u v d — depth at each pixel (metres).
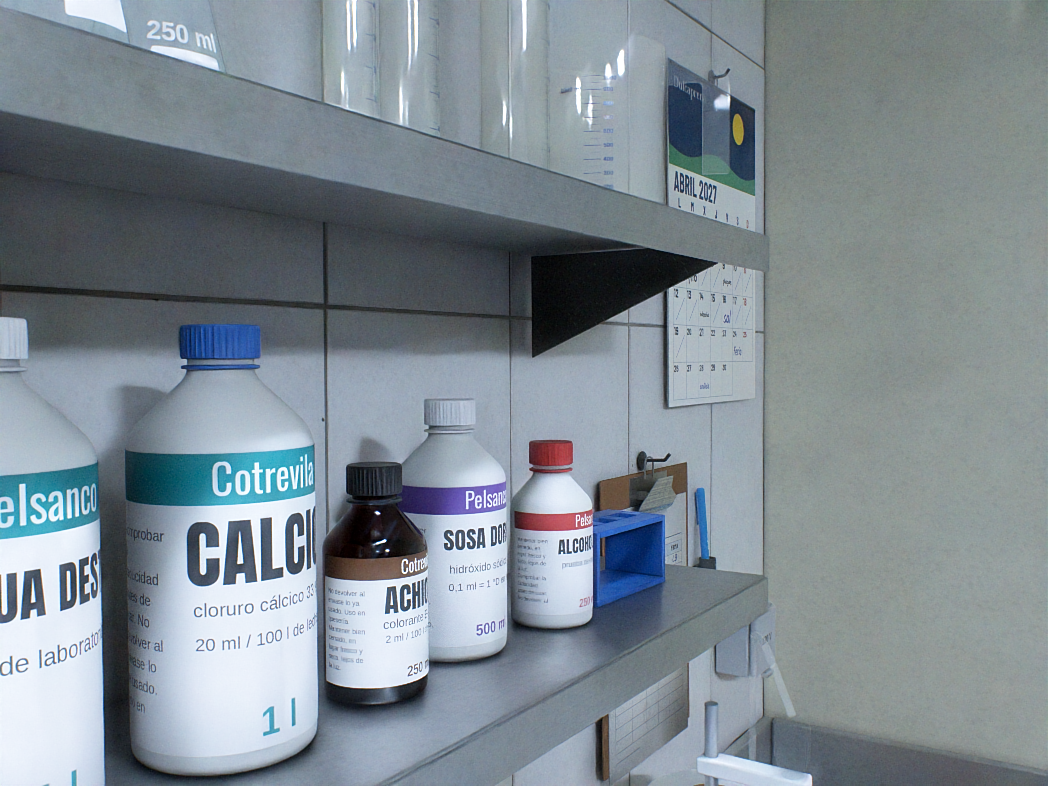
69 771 0.406
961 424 1.383
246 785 0.469
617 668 0.666
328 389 0.739
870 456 1.451
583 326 0.932
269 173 0.535
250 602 0.477
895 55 1.415
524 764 0.571
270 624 0.483
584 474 1.064
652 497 1.144
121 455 0.593
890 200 1.425
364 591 0.568
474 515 0.653
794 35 1.491
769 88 1.514
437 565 0.650
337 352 0.746
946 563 1.399
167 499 0.470
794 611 1.518
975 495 1.376
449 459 0.658
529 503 0.736
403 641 0.576
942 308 1.392
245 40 0.668
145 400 0.606
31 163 0.504
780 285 1.514
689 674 1.306
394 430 0.802
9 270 0.534
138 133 0.352
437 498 0.648
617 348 1.124
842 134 1.458
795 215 1.499
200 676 0.471
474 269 0.891
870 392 1.448
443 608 0.650
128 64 0.349
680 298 1.240
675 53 1.244
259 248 0.680
